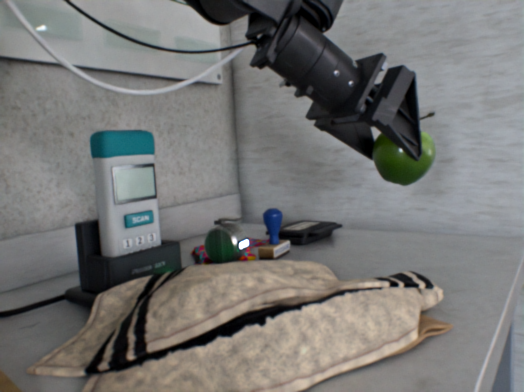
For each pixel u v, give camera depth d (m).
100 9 0.666
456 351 0.340
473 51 0.712
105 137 0.464
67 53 0.623
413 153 0.532
